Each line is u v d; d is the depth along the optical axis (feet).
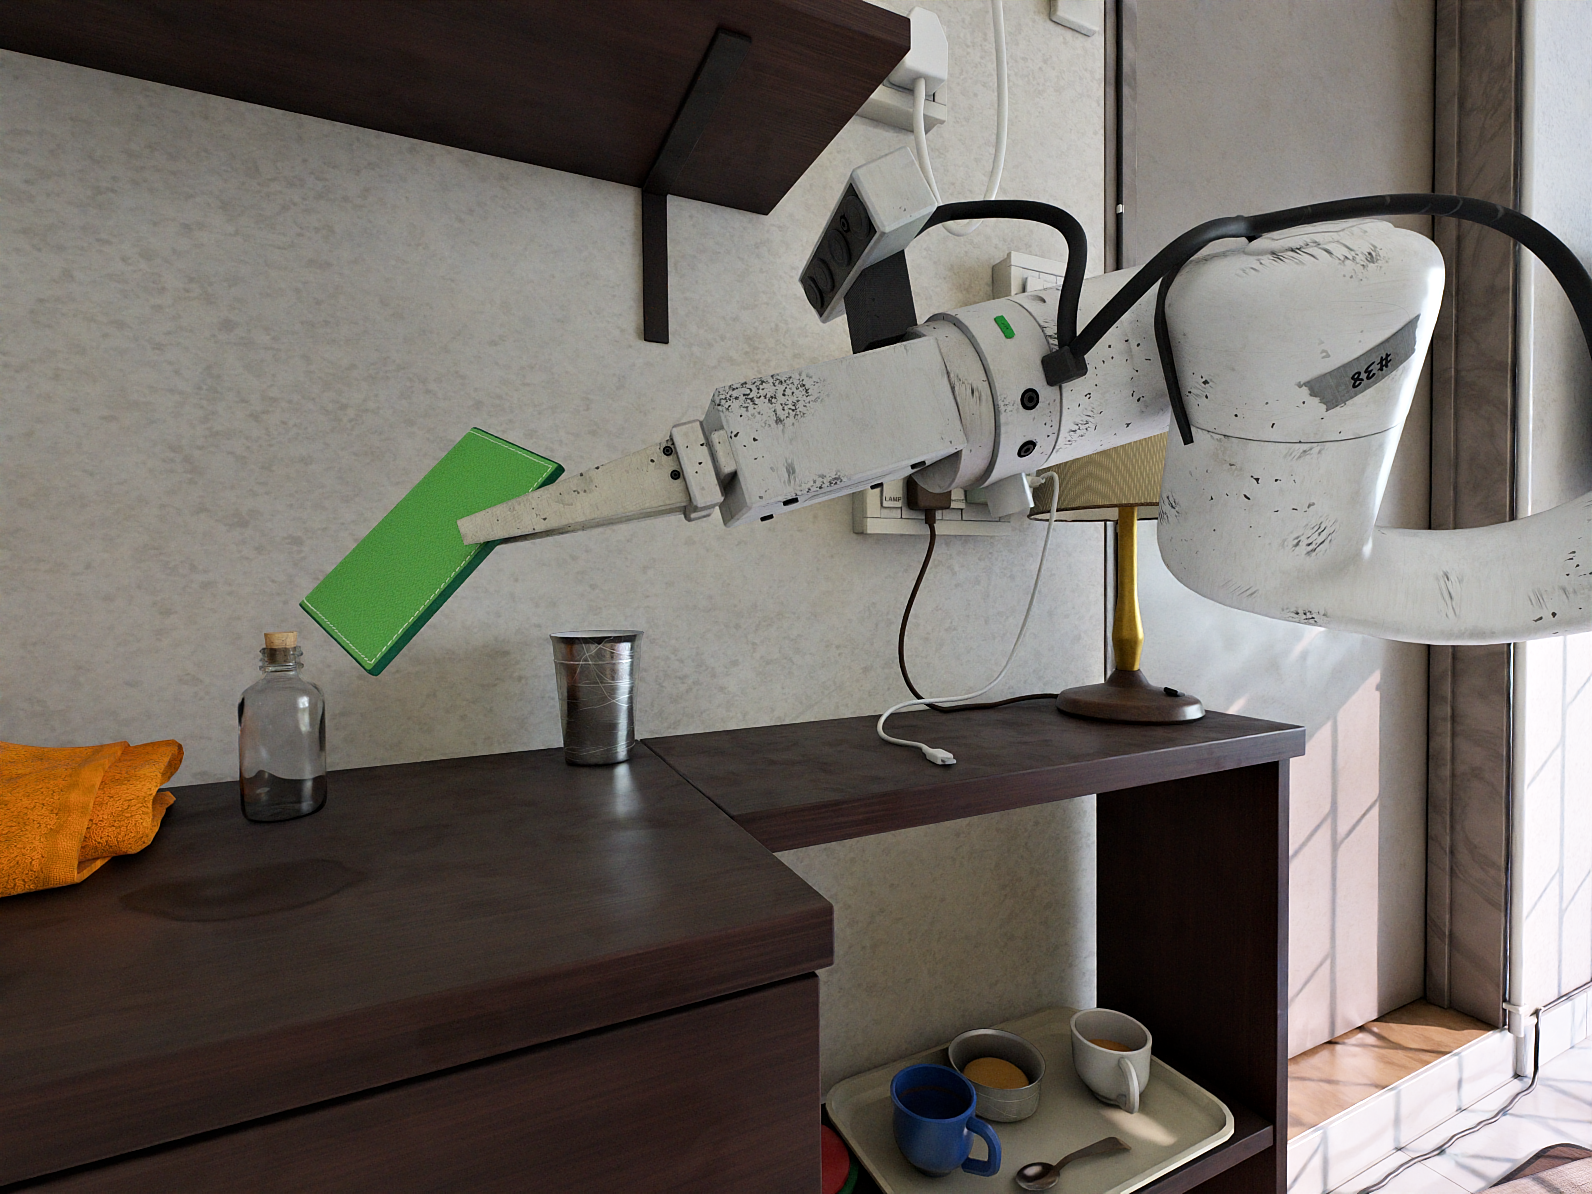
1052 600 2.568
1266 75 3.520
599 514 0.876
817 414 0.873
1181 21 3.264
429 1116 0.754
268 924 0.905
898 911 2.317
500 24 1.357
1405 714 4.138
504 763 1.696
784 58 1.453
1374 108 3.905
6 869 0.976
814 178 2.146
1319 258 0.748
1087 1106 2.128
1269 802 2.053
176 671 1.537
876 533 2.143
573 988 0.806
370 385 1.677
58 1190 0.632
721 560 2.045
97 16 1.327
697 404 2.008
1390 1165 3.449
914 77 2.102
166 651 1.529
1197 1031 2.268
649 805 1.368
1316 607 0.897
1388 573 0.894
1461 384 4.086
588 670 1.633
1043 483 2.189
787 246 2.113
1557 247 0.858
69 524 1.461
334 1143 0.718
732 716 2.067
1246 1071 2.129
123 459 1.495
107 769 1.154
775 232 2.097
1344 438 0.804
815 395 0.872
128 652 1.503
